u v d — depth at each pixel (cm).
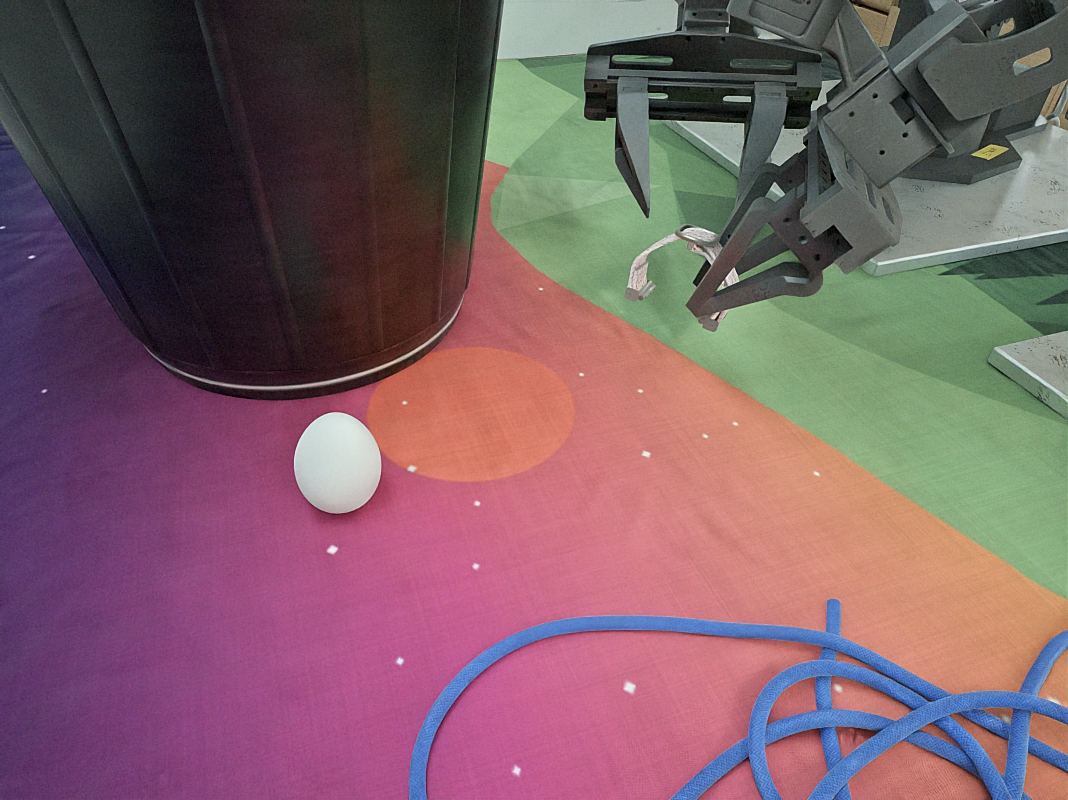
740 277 58.7
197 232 35.7
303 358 42.5
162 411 44.6
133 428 43.4
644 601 35.1
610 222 65.6
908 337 52.8
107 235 37.3
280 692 31.1
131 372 47.5
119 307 43.2
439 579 35.7
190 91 30.6
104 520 38.0
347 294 40.5
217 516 38.4
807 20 32.9
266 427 43.8
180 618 33.7
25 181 69.1
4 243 60.0
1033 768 29.5
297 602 34.5
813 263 36.4
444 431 43.9
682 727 30.4
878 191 35.9
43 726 29.8
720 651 33.1
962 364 50.4
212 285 38.2
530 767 29.0
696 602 35.1
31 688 31.0
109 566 35.8
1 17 29.4
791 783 28.8
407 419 44.6
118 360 48.4
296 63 30.9
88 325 51.4
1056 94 289.9
